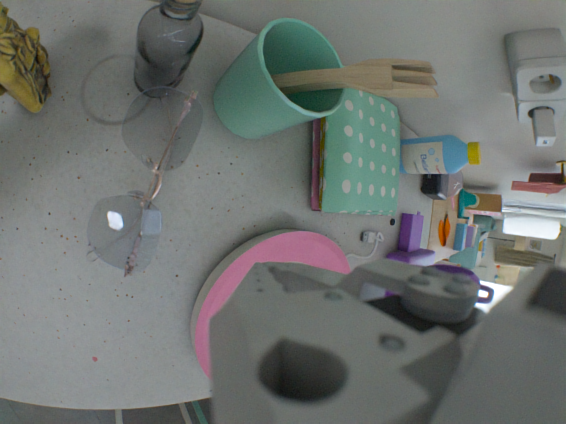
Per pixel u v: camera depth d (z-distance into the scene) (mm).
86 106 116
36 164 97
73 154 115
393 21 151
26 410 335
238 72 124
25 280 93
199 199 176
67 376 104
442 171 281
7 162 81
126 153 139
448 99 259
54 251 110
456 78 204
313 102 165
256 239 187
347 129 219
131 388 140
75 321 117
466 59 163
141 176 148
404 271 57
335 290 53
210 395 188
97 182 129
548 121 119
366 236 298
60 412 477
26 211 95
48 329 101
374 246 324
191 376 176
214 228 185
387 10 139
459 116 296
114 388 130
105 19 106
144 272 153
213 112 175
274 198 216
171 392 163
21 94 57
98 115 122
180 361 170
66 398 98
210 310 159
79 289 122
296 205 232
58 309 109
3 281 79
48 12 70
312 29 121
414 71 107
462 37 135
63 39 89
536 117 131
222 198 187
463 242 779
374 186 268
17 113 80
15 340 78
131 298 147
